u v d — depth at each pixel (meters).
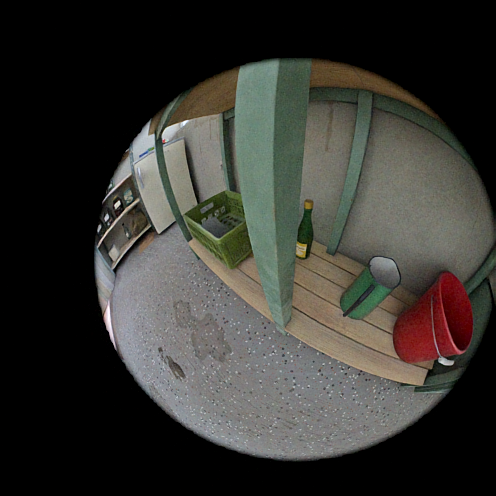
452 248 0.274
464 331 0.140
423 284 0.446
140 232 0.778
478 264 0.176
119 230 0.537
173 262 0.712
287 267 0.181
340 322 0.418
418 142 0.171
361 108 0.172
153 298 0.513
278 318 0.334
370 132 0.248
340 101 0.189
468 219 0.169
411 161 0.233
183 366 0.334
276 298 0.229
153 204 0.671
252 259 0.573
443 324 0.157
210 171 0.786
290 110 0.051
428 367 0.238
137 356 0.215
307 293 0.487
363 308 0.362
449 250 0.288
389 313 0.433
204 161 0.742
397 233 0.419
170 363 0.314
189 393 0.245
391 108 0.124
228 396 0.303
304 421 0.256
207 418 0.176
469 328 0.120
